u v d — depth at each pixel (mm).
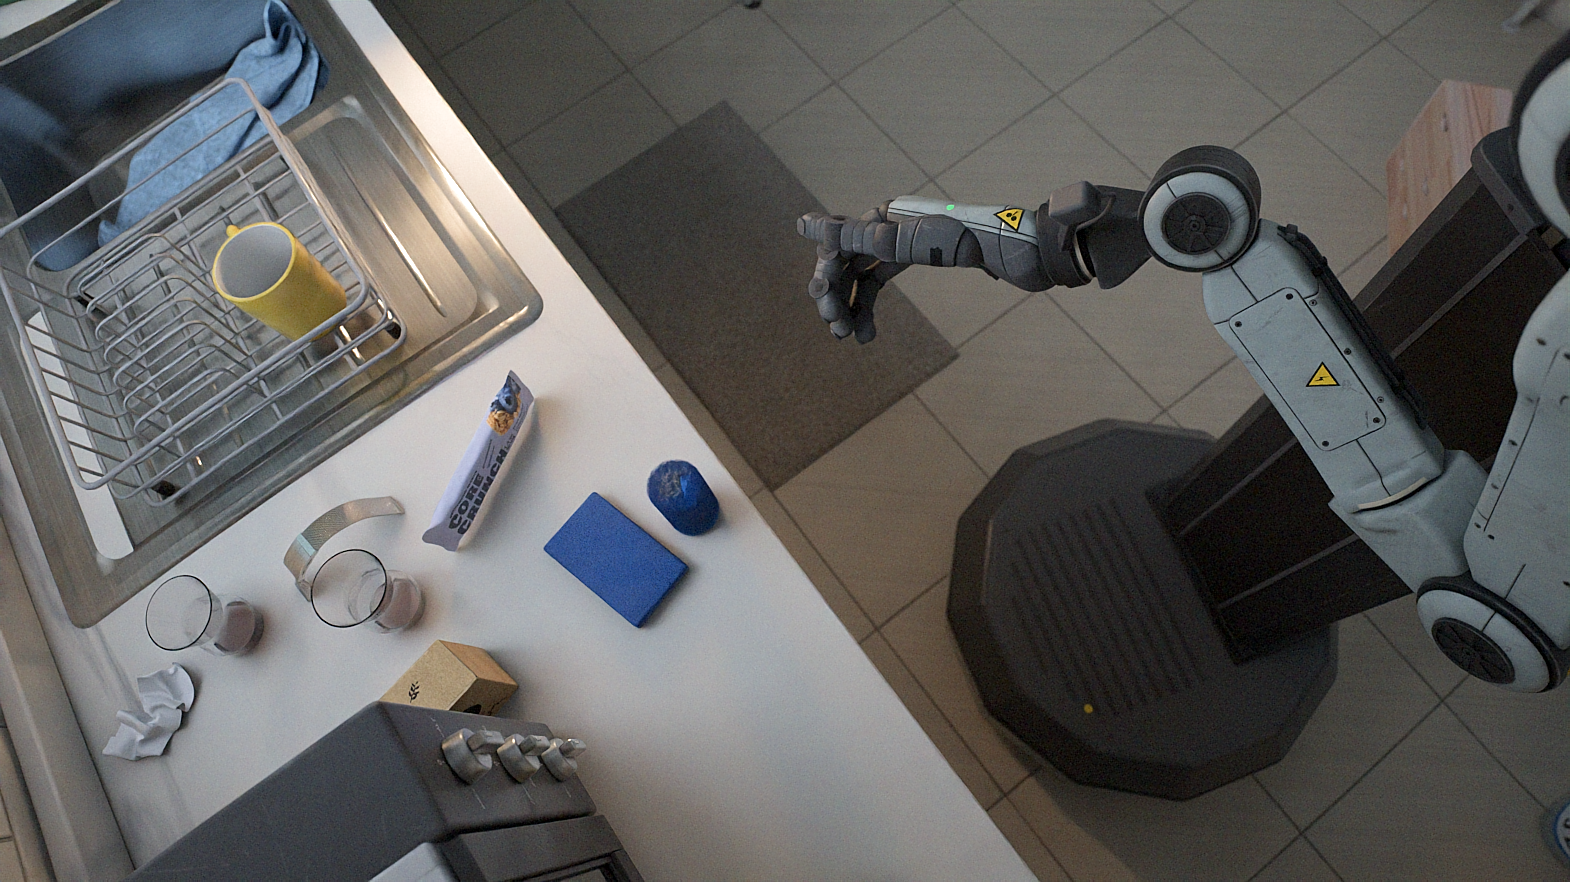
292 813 478
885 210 702
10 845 696
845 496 1737
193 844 476
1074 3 2099
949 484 1727
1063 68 2037
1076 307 1832
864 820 714
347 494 851
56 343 866
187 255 905
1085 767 1333
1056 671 1347
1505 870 1414
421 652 792
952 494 1720
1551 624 541
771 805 724
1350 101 1945
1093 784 1359
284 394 872
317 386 895
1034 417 1758
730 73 2116
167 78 1234
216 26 1226
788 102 2073
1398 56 1976
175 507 867
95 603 832
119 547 853
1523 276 610
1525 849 1422
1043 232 640
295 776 485
